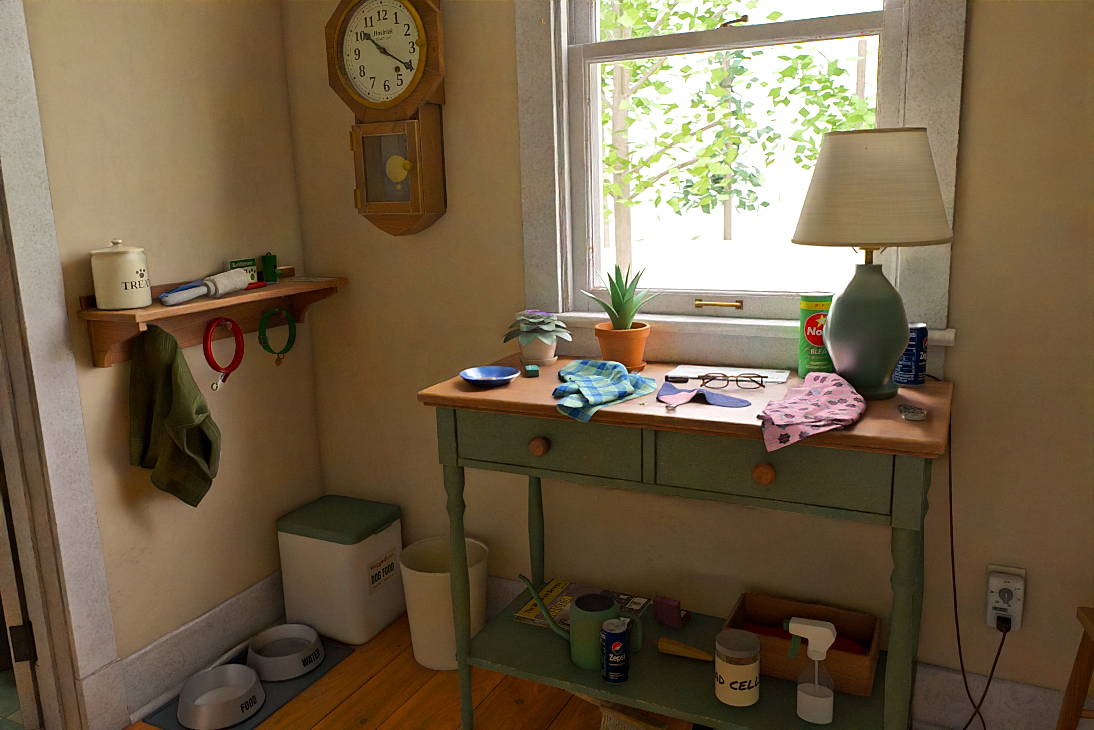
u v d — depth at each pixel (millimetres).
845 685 1717
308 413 2532
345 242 2392
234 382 2269
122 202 1940
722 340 1939
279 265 2390
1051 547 1731
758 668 1677
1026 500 1735
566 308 2123
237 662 2260
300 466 2516
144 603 2058
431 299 2298
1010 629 1735
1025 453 1719
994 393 1724
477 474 2341
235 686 2127
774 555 2000
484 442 1764
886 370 1588
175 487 2038
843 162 1502
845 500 1451
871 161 1474
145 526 2047
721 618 2031
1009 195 1646
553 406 1640
